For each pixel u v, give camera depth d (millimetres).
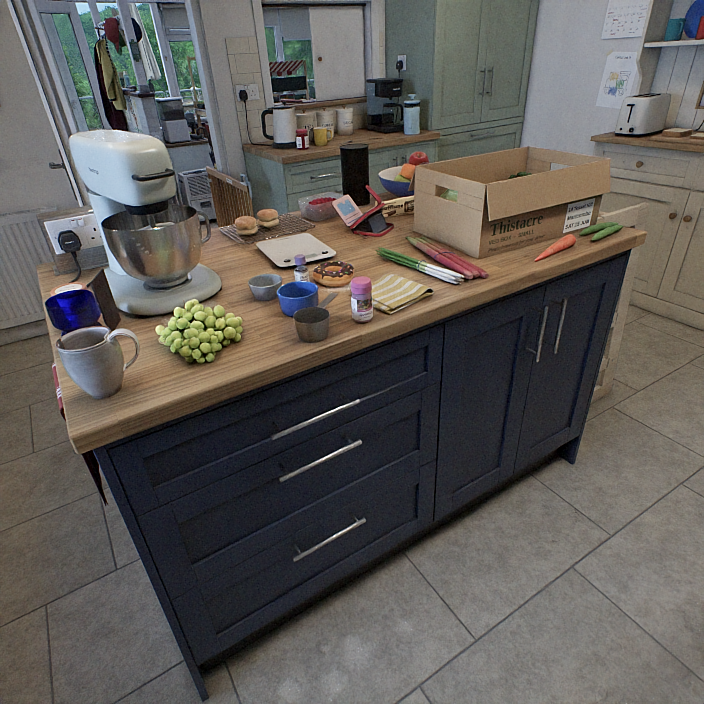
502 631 1354
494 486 1737
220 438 927
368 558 1374
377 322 1005
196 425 876
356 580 1502
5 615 1470
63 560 1619
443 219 1353
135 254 1011
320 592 1431
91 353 761
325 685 1261
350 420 1090
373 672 1281
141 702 1253
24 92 2488
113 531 1707
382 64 3421
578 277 1335
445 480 1418
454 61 3134
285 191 2812
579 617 1378
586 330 1499
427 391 1194
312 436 1047
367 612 1416
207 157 4803
